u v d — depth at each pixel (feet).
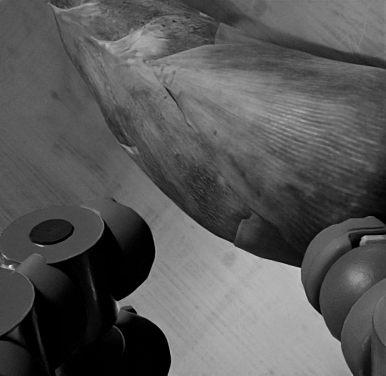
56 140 1.142
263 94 0.811
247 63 0.838
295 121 0.787
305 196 0.781
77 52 0.953
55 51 1.105
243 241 0.859
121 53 0.895
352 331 0.513
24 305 0.454
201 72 0.848
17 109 1.163
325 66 0.825
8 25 1.133
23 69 1.140
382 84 0.791
